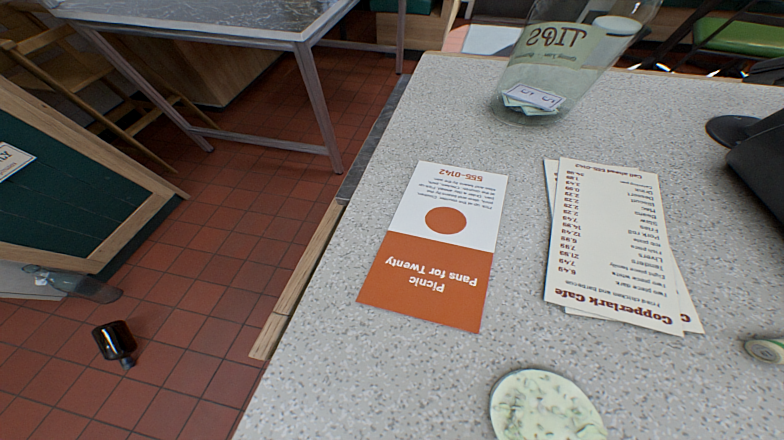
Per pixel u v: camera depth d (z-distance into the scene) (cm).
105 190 96.6
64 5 83.1
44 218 83.0
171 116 125.3
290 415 17.4
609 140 32.0
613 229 24.5
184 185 140.0
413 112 35.4
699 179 28.4
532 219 25.8
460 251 23.6
